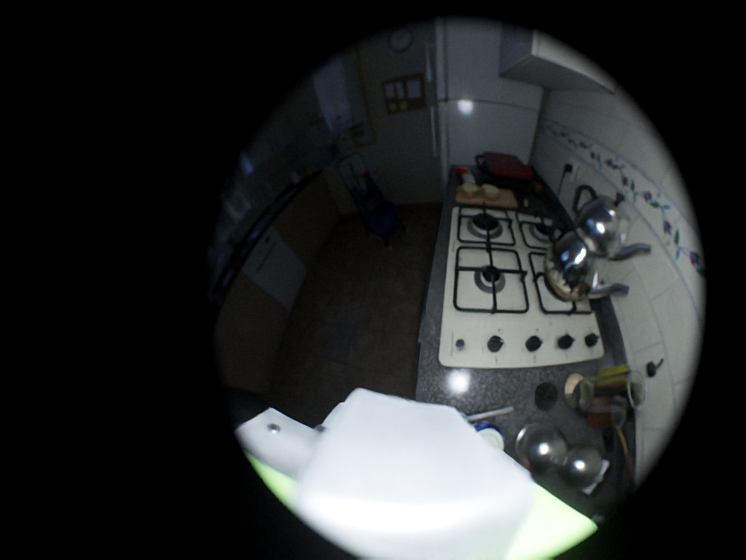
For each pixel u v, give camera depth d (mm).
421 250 1763
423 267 1643
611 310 352
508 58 278
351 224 2126
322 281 1601
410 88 909
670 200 123
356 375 1122
